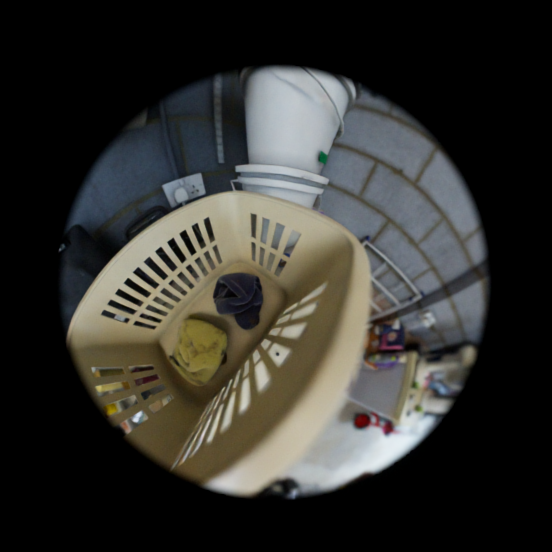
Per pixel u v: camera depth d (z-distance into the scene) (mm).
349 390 521
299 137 95
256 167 157
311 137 92
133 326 107
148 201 130
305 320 110
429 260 192
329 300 92
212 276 307
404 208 192
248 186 228
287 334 267
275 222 199
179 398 102
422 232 173
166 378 121
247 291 257
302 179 184
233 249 321
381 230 350
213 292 287
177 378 144
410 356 254
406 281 367
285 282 305
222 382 173
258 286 292
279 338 138
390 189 189
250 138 116
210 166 213
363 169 210
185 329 178
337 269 123
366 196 296
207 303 279
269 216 197
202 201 162
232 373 190
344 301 68
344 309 63
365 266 91
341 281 93
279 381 58
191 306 265
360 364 651
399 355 345
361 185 274
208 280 299
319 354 52
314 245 183
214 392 152
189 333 176
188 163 148
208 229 419
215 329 200
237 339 241
